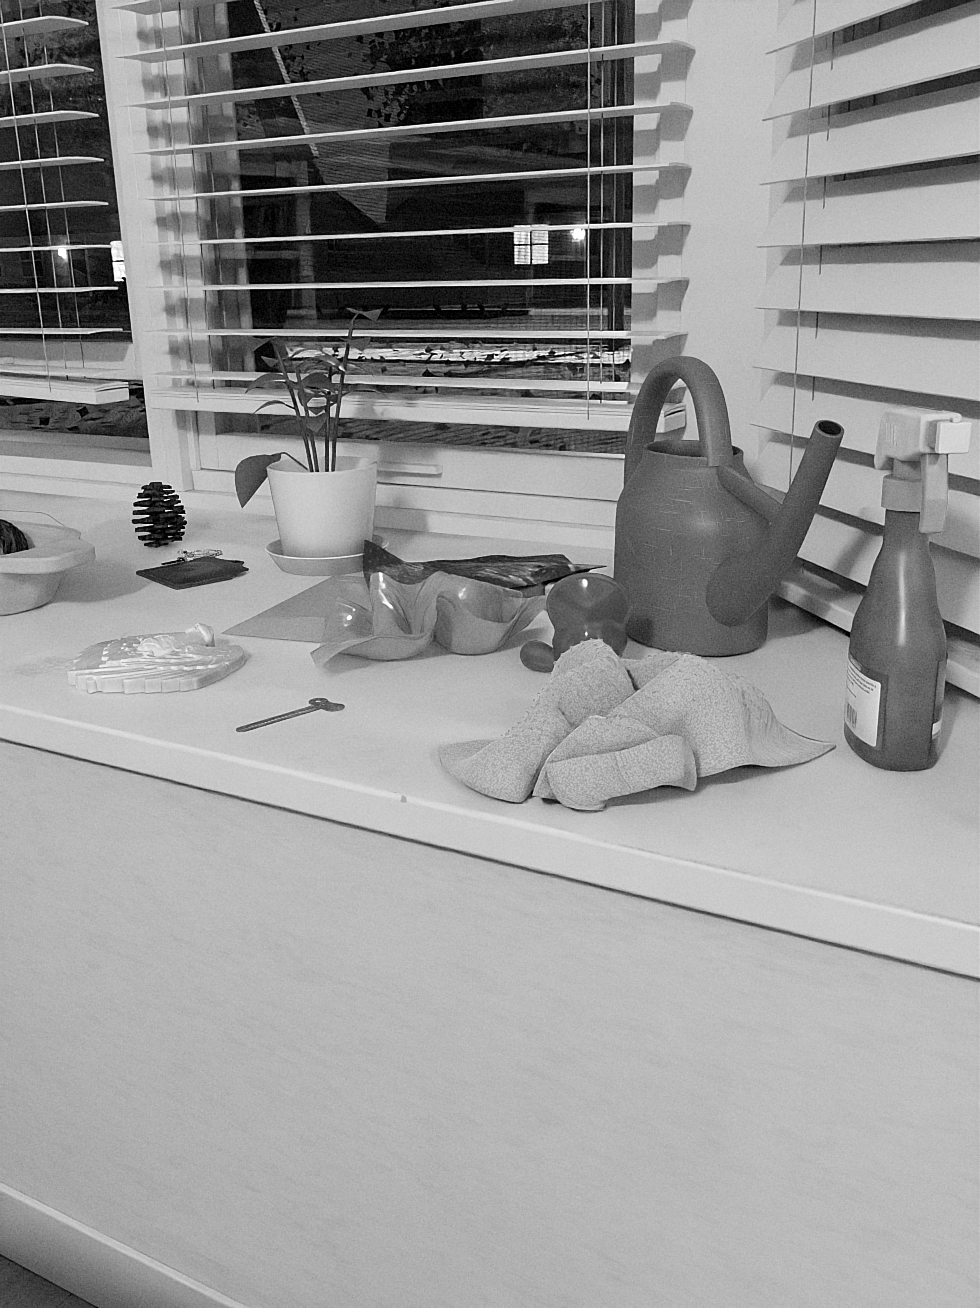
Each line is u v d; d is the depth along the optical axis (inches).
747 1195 28.54
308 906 33.23
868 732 30.22
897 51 36.01
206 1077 37.61
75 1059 40.92
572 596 36.47
